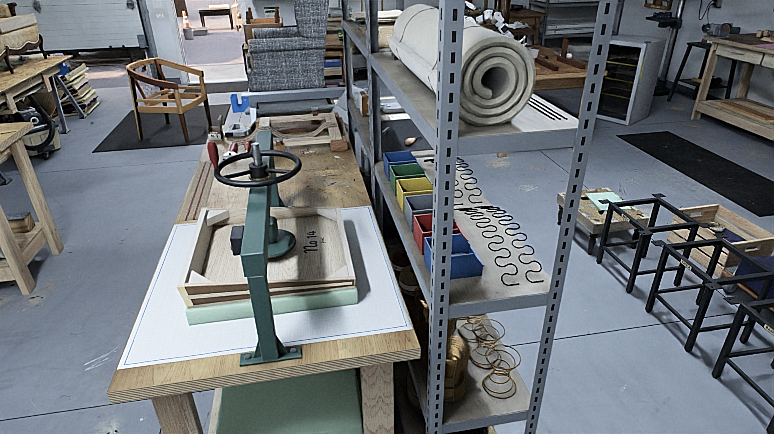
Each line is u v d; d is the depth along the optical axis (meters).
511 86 1.054
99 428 2.093
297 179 2.200
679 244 2.497
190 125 5.667
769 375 2.284
